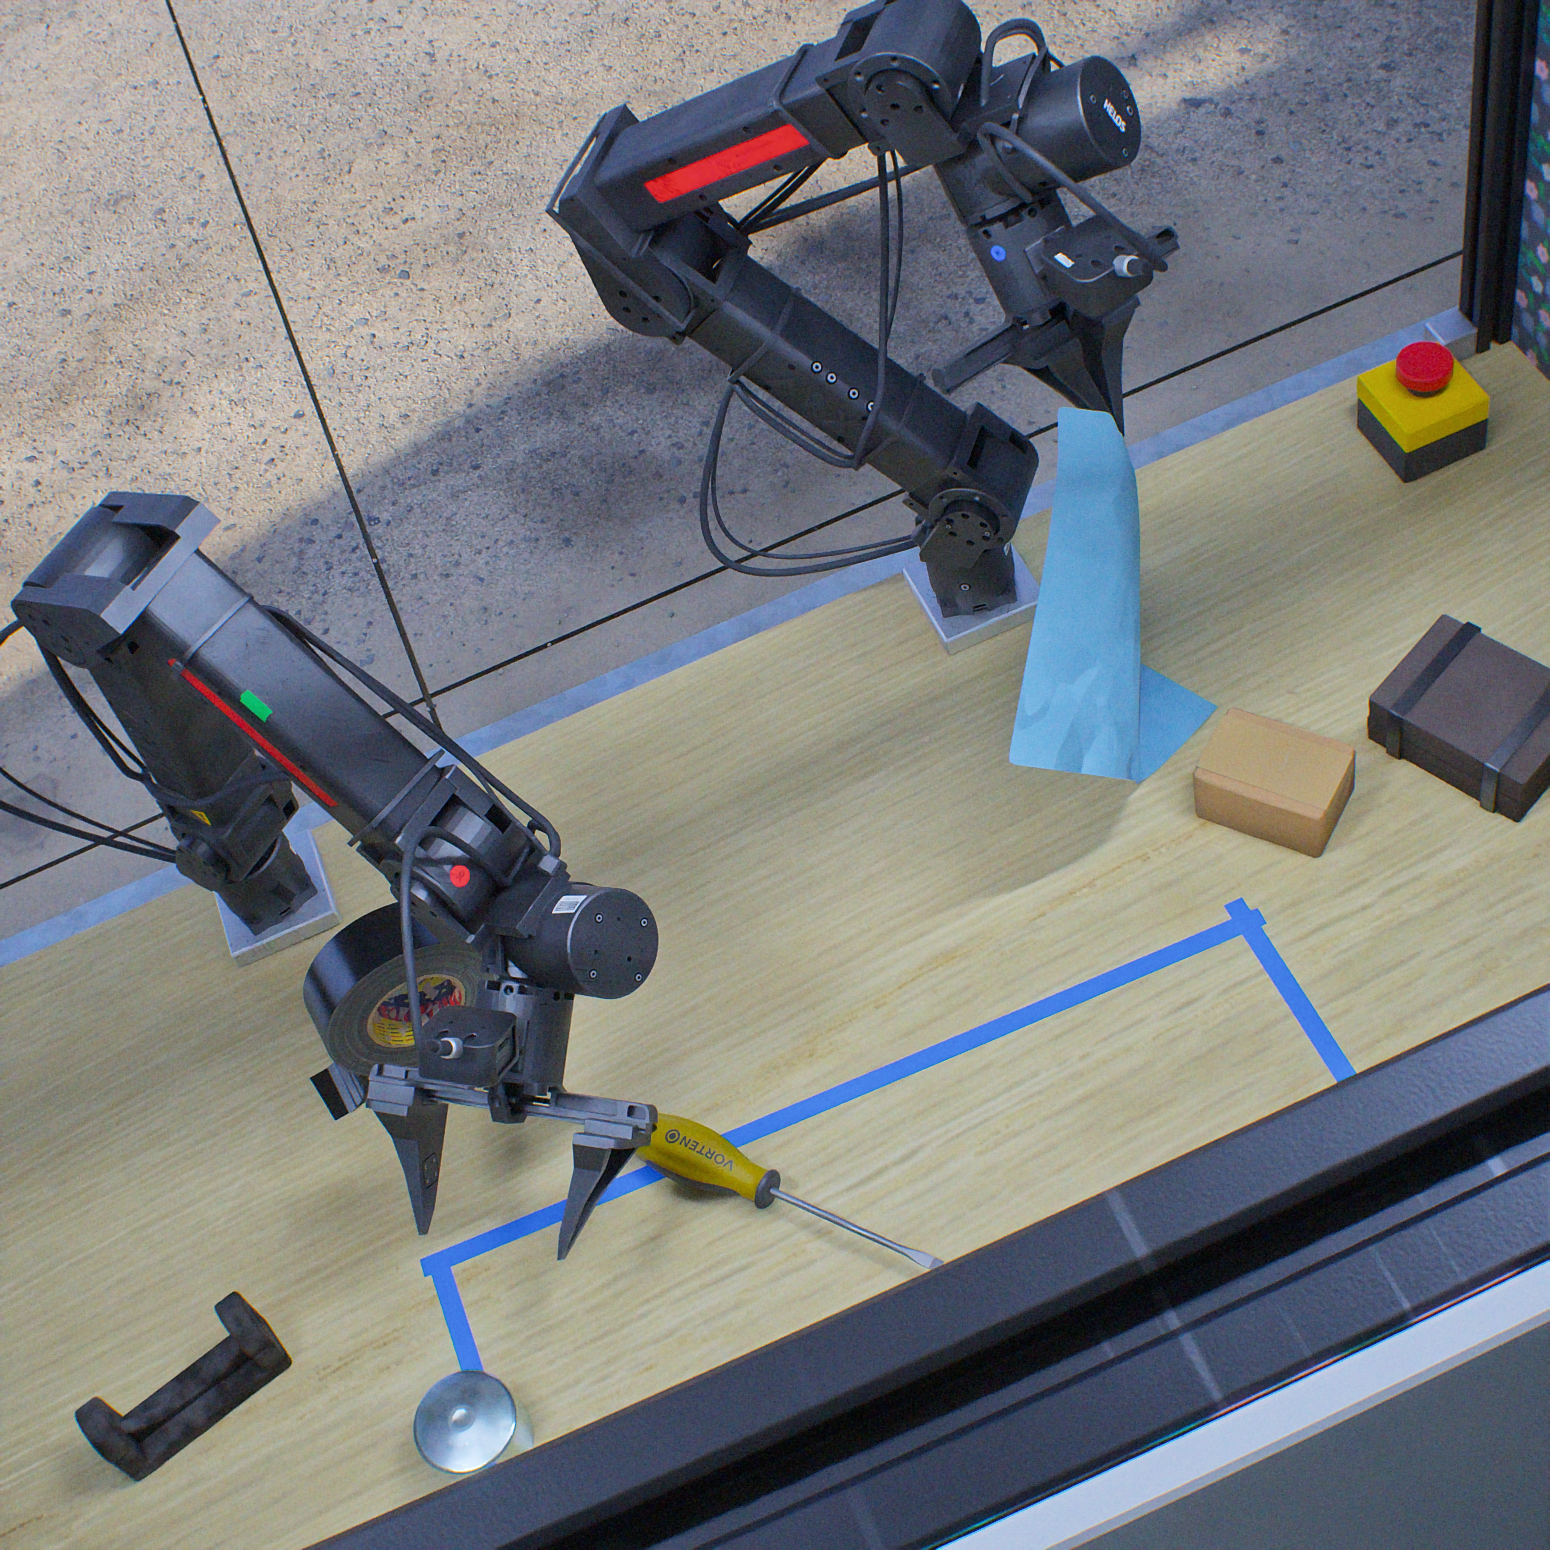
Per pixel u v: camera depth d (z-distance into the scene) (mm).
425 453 2881
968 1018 1380
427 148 3266
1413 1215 247
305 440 2945
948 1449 235
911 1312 245
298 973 1505
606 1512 240
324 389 2997
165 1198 1423
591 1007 1441
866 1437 245
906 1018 1389
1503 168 1466
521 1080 1244
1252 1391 233
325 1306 1355
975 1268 247
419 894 1214
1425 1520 277
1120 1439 232
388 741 1203
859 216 2975
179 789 1357
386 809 1196
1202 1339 237
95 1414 1275
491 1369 1309
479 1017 1206
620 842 1512
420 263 3111
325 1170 1411
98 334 3175
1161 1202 247
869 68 1162
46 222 3368
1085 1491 230
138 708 1269
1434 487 1545
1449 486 1542
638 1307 1313
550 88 3289
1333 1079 1305
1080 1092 1335
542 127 3236
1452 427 1521
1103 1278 243
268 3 3595
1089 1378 237
